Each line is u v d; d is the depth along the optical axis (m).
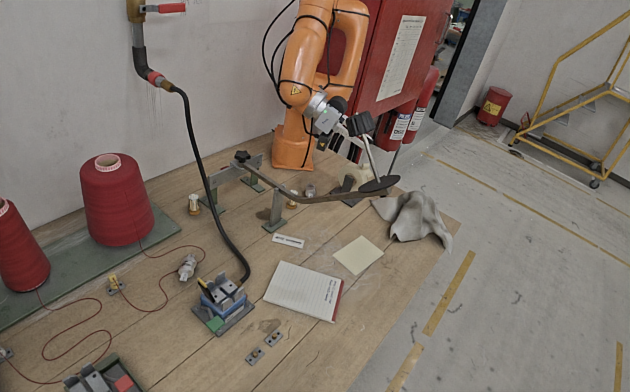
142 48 0.649
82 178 0.574
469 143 3.636
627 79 3.277
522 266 2.229
